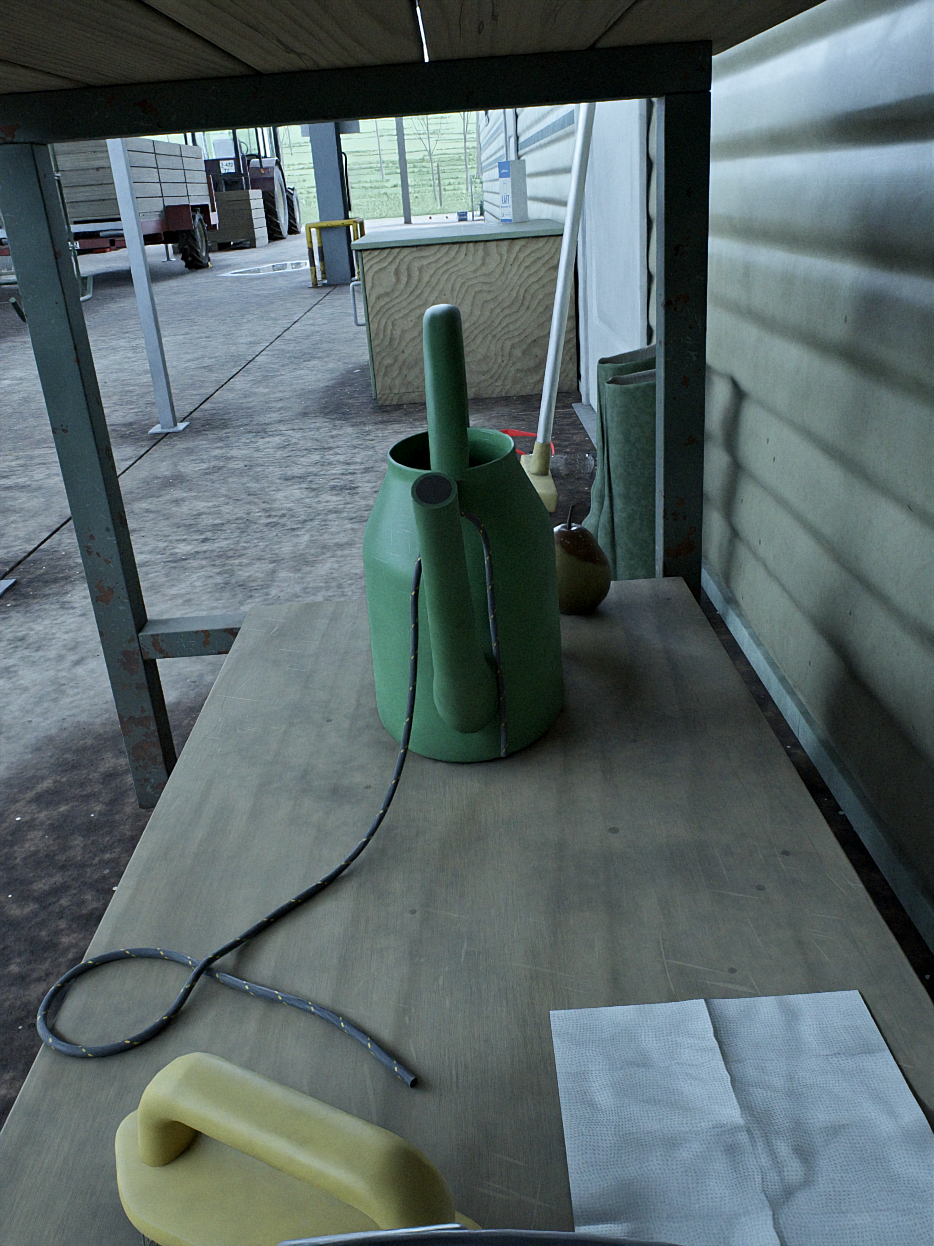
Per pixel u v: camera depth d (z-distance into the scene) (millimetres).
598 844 626
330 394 3389
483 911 575
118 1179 394
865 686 959
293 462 2553
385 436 2752
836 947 530
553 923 562
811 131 996
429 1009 510
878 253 865
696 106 863
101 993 536
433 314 703
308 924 576
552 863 611
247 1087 368
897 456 845
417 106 860
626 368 1475
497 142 7368
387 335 3069
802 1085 451
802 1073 457
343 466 2480
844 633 998
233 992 530
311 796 698
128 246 2827
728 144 1295
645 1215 400
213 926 580
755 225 1198
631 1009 499
